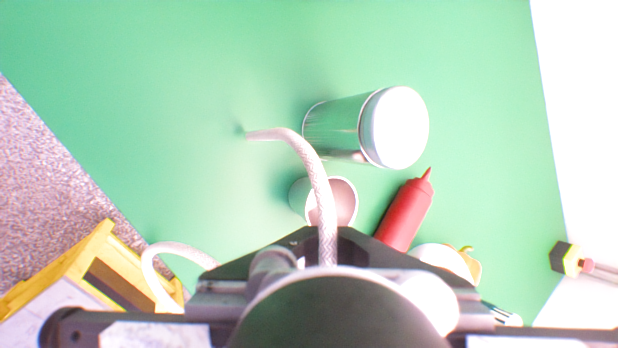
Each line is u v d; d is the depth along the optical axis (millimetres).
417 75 465
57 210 865
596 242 782
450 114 517
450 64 503
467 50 522
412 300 62
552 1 579
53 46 245
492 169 605
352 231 155
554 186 764
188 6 292
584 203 750
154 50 282
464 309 78
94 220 913
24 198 825
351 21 392
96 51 260
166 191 300
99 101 265
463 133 542
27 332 496
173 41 289
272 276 72
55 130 251
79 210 891
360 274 62
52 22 243
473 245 600
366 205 441
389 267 103
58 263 771
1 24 228
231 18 314
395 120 259
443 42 488
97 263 773
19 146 808
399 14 433
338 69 390
